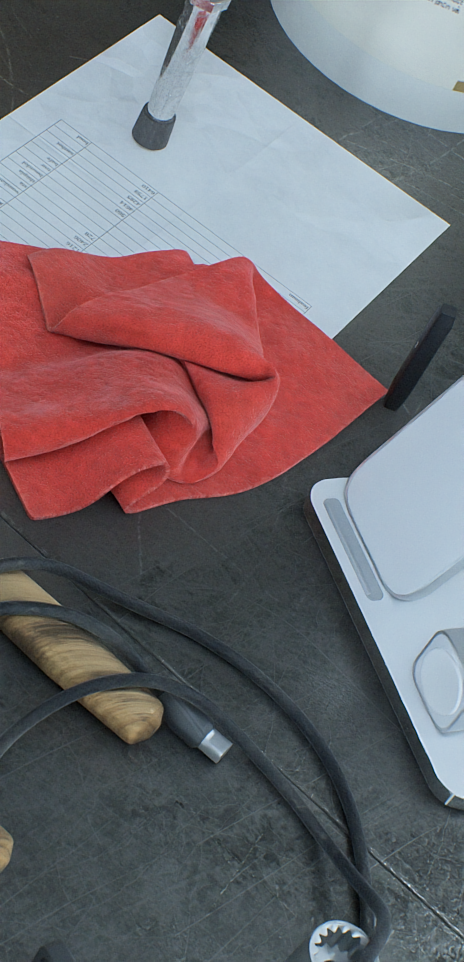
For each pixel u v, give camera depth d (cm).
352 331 100.6
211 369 92.2
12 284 94.3
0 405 88.3
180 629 84.4
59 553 85.5
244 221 103.4
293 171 107.3
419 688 85.2
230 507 90.3
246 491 91.3
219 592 86.9
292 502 91.7
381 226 106.7
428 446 88.1
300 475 93.0
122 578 85.7
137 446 87.2
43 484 87.4
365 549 89.7
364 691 85.9
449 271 106.1
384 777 83.3
